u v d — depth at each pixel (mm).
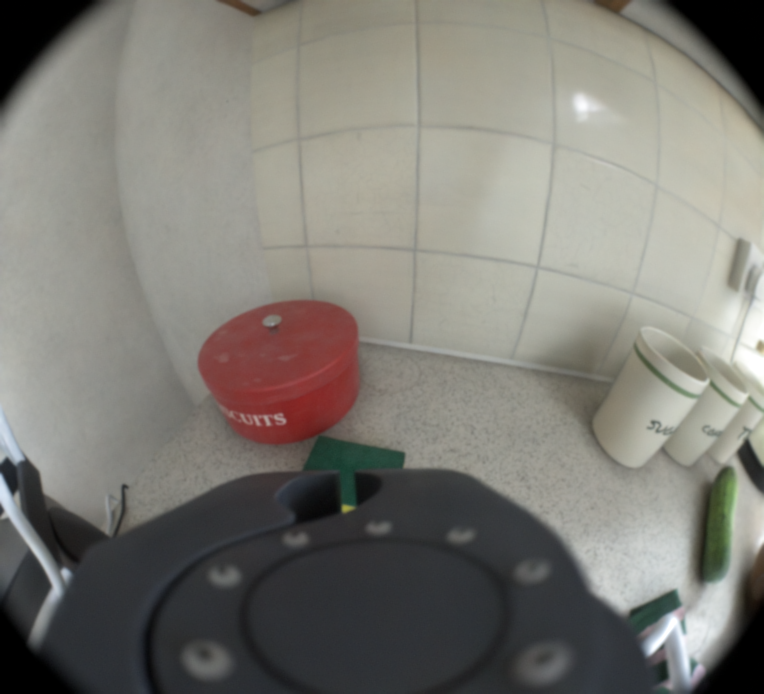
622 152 141
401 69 167
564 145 169
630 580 91
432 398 291
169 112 223
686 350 151
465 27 112
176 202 337
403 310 347
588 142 155
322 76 184
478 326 328
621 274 222
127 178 318
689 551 76
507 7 73
